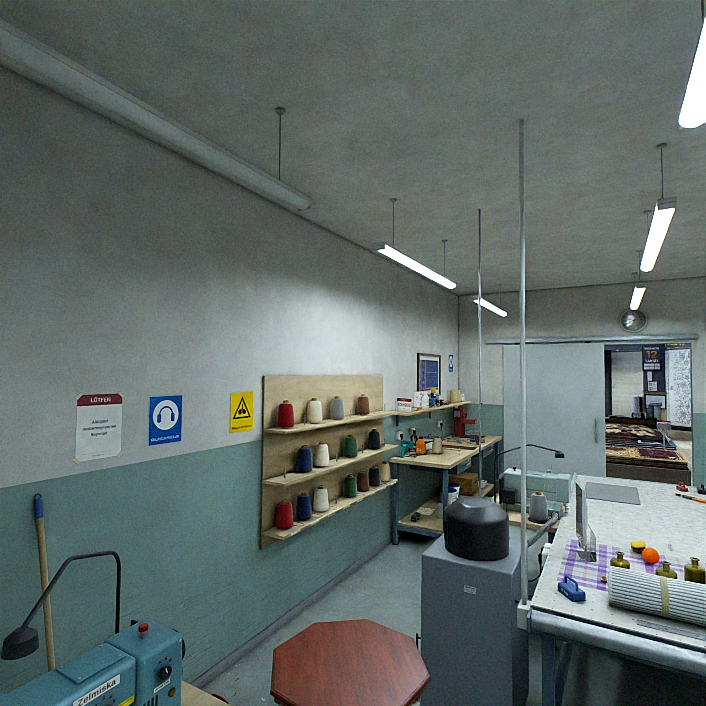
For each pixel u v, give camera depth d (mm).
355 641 1906
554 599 2000
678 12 1466
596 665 2775
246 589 2874
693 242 4013
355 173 2675
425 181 2779
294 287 3346
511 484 3316
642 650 1679
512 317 6481
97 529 2051
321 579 3607
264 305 3055
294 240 3352
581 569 2306
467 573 2216
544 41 1599
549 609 1918
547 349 6180
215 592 2651
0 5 1460
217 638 2660
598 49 1636
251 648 2896
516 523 3047
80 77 1231
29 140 1830
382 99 1947
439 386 6072
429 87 1862
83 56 1695
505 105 1983
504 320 6535
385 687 1630
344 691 1607
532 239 3964
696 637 1713
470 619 2200
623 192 2922
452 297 6655
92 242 2047
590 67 1732
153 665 1177
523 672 2344
